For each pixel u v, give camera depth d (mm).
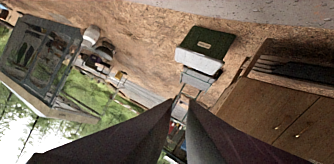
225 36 1499
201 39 1598
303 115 1148
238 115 1330
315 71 1264
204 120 58
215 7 233
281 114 1200
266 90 1250
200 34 1607
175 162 9790
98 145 50
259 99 1267
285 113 1190
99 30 3365
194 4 247
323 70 1225
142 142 51
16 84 4941
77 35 3899
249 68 1380
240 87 1335
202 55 1562
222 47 1501
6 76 5264
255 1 199
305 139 1136
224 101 1392
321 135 1104
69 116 4966
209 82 2298
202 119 59
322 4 173
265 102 1248
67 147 51
